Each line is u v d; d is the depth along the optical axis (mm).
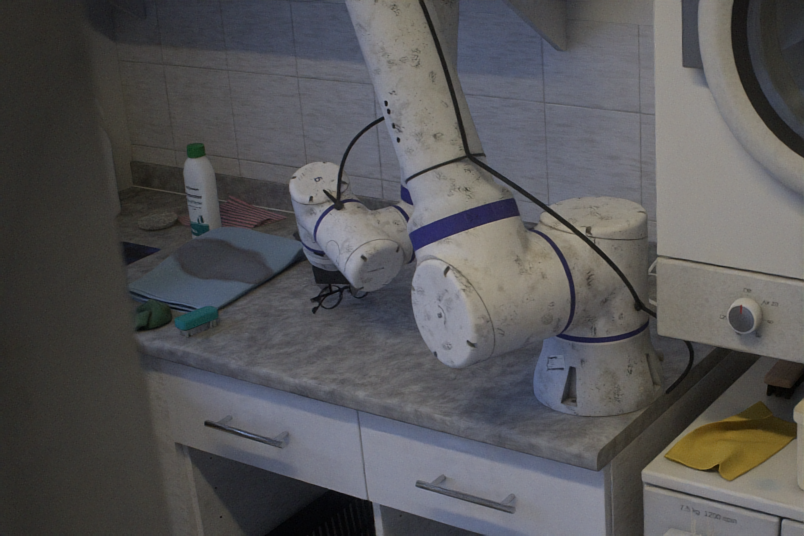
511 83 2572
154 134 3114
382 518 2290
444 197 1878
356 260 2163
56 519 286
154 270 2577
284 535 2724
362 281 2192
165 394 2432
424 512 2199
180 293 2515
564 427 2017
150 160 3153
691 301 1908
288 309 2463
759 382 2246
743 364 2376
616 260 1971
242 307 2480
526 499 2076
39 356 275
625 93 2459
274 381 2228
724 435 2073
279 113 2894
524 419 2044
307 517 2780
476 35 2571
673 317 1933
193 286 2539
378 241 2171
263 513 2702
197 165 2725
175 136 3081
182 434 2443
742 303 1846
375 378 2189
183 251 2620
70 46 266
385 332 2355
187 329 2351
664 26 1773
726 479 1960
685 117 1809
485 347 1871
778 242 1810
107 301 288
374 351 2284
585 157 2553
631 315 2019
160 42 2995
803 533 1892
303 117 2864
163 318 2407
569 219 1988
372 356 2266
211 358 2291
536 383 2098
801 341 1844
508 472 2074
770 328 1861
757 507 1917
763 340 1873
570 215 2004
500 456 2070
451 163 1881
